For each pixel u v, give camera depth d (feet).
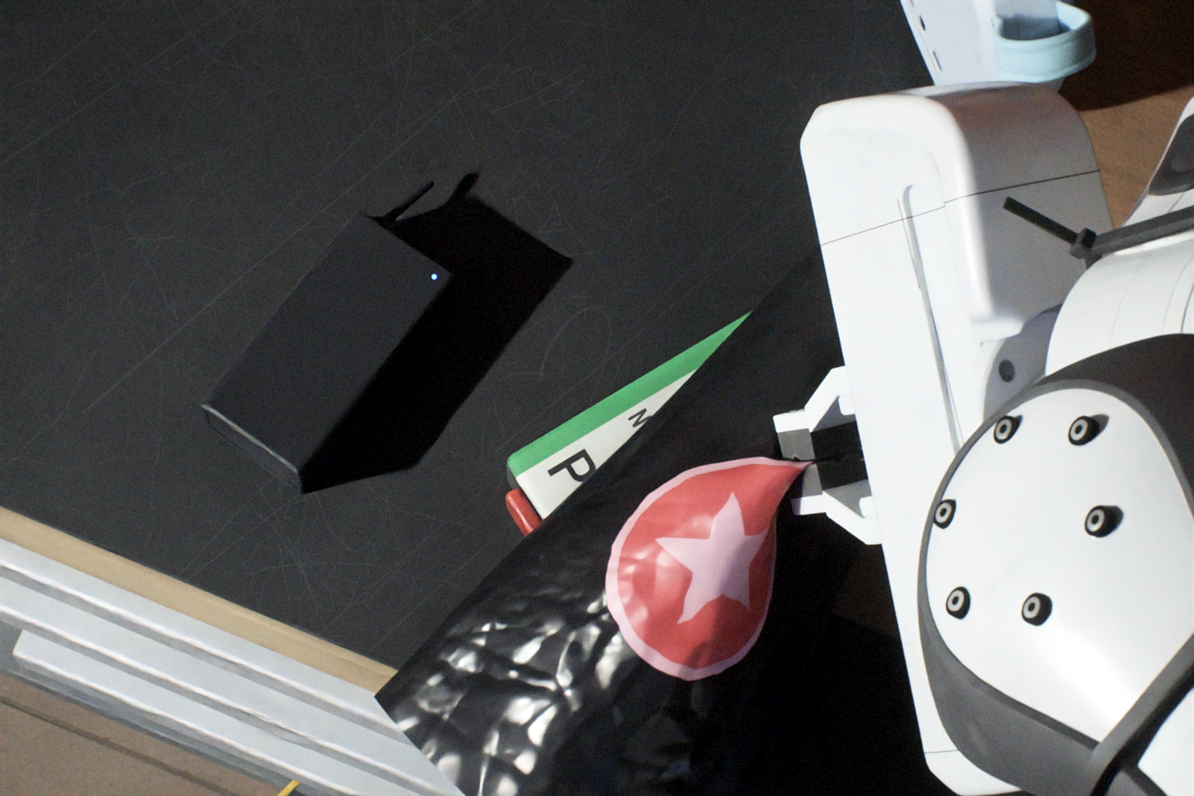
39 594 3.640
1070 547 1.775
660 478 2.790
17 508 3.044
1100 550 1.761
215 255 3.146
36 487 3.052
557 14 3.261
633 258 3.174
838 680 3.040
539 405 3.115
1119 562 1.750
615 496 2.814
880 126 2.486
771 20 3.275
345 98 3.213
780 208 3.204
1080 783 1.732
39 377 3.090
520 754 2.771
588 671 2.756
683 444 2.814
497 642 2.814
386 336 3.042
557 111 3.224
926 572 1.891
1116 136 3.241
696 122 3.230
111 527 3.043
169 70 3.211
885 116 2.479
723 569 2.726
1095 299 2.288
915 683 2.605
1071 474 1.795
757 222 3.197
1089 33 2.929
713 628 2.746
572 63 3.243
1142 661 1.724
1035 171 2.446
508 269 3.161
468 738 2.797
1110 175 3.226
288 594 3.033
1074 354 2.275
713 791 2.848
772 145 3.227
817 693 3.034
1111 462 1.782
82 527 3.042
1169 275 2.232
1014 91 2.488
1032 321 2.464
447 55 3.237
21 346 3.100
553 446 3.009
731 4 3.278
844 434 2.732
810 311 2.831
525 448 3.012
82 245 3.140
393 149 3.198
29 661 3.935
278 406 3.010
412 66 3.230
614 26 3.261
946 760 2.587
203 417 3.088
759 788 2.998
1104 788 1.731
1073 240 2.342
